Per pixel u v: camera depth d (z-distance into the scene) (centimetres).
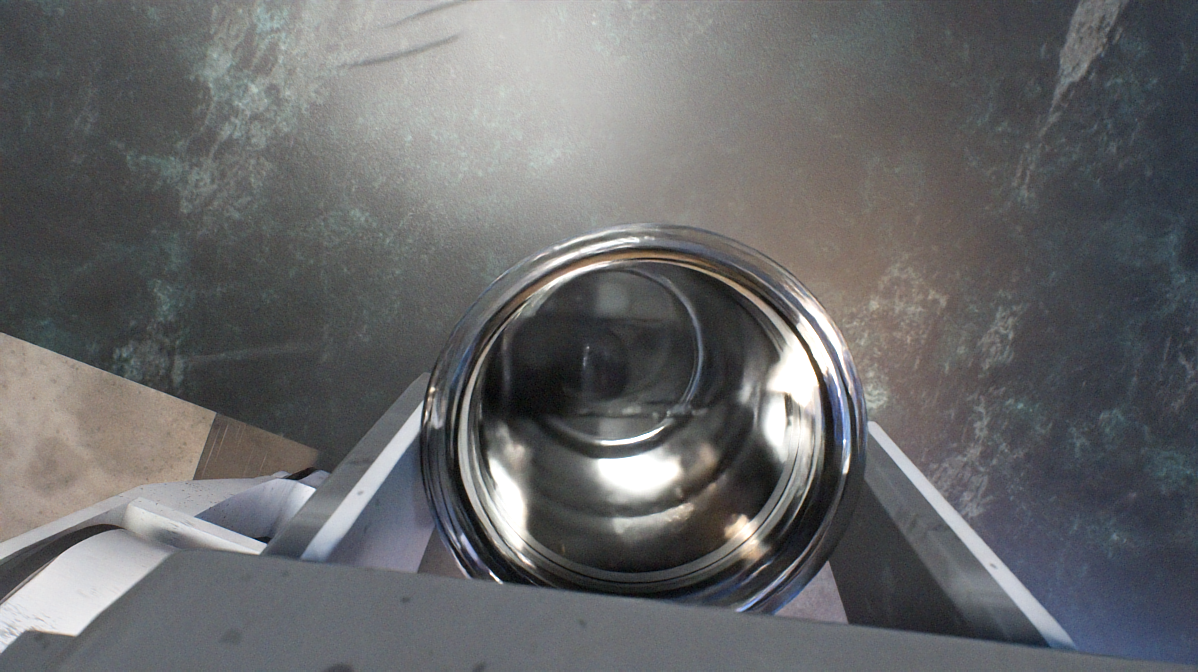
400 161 18.2
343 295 18.7
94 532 30.6
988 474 20.2
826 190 18.7
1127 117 18.6
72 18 17.3
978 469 20.1
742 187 18.6
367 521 7.2
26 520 91.9
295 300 18.6
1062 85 18.4
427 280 18.7
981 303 19.3
